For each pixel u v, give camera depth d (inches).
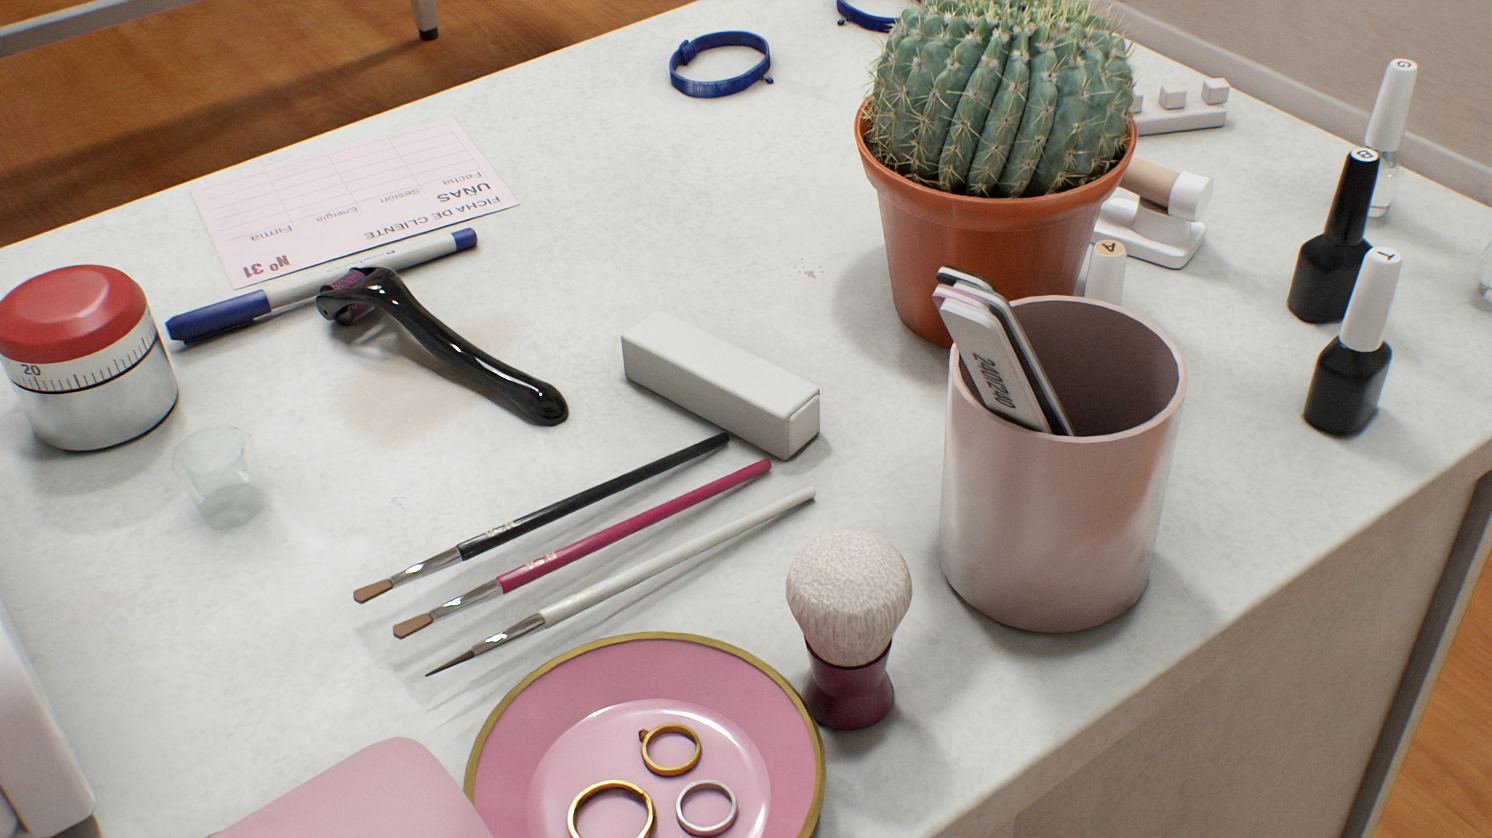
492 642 20.62
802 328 26.91
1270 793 32.64
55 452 25.05
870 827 18.94
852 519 23.16
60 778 18.28
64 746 18.20
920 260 25.09
